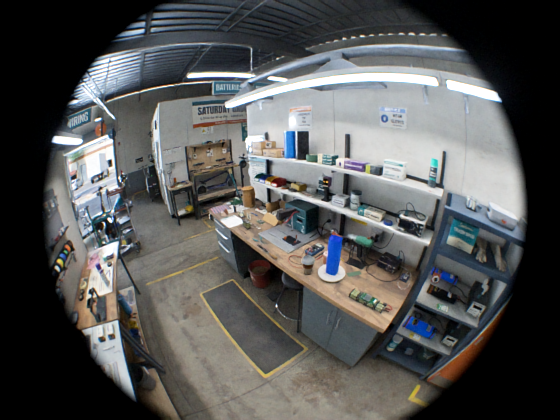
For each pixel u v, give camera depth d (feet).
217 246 11.392
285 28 10.619
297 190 6.655
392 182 3.789
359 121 4.803
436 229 3.869
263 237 6.536
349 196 5.372
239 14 7.616
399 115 3.834
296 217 6.678
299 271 4.951
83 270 3.753
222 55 15.598
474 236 2.252
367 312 3.496
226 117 15.609
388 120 4.129
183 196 15.431
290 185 7.385
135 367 2.666
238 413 2.833
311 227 6.705
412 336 3.450
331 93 5.120
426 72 1.904
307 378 4.227
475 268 2.041
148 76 14.367
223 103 15.039
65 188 3.405
